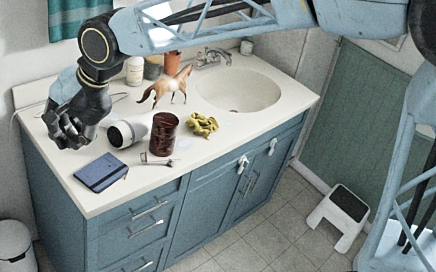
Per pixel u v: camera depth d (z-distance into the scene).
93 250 1.142
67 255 1.387
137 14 0.447
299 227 1.885
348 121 1.771
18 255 1.441
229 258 1.755
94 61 0.538
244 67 1.609
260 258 1.742
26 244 1.475
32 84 1.277
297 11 0.301
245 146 1.324
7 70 1.215
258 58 1.692
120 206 1.085
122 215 1.122
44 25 1.190
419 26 0.214
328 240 1.791
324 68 1.733
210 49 1.530
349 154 1.818
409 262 0.316
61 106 0.594
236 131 1.229
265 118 1.294
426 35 0.213
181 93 1.409
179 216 1.335
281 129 1.443
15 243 1.459
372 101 1.583
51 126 0.717
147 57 1.435
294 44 1.536
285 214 1.969
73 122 0.766
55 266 1.711
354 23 0.262
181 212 1.323
